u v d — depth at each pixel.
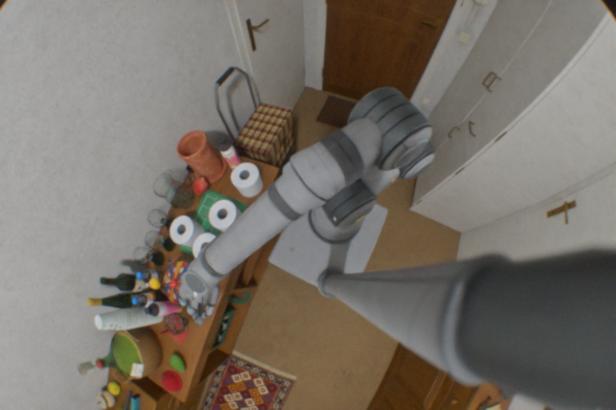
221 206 0.762
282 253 0.624
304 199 0.259
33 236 0.262
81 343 0.451
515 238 0.866
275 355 1.331
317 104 1.899
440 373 0.738
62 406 0.244
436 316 0.061
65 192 0.357
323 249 0.625
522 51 0.367
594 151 0.259
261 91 1.215
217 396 1.223
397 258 1.497
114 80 0.375
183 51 0.558
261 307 1.427
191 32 0.531
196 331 0.729
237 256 0.318
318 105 1.895
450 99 1.176
